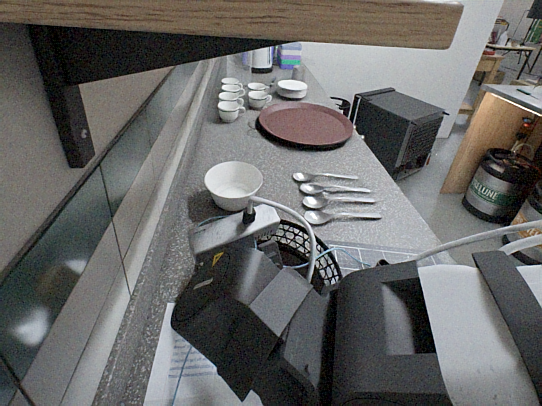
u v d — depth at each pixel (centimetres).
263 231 28.3
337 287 20.2
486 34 261.2
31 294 19.6
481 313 13.0
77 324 25.6
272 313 15.2
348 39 12.7
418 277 16.1
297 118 110.2
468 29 257.5
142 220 42.4
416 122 203.1
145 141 42.7
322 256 51.7
